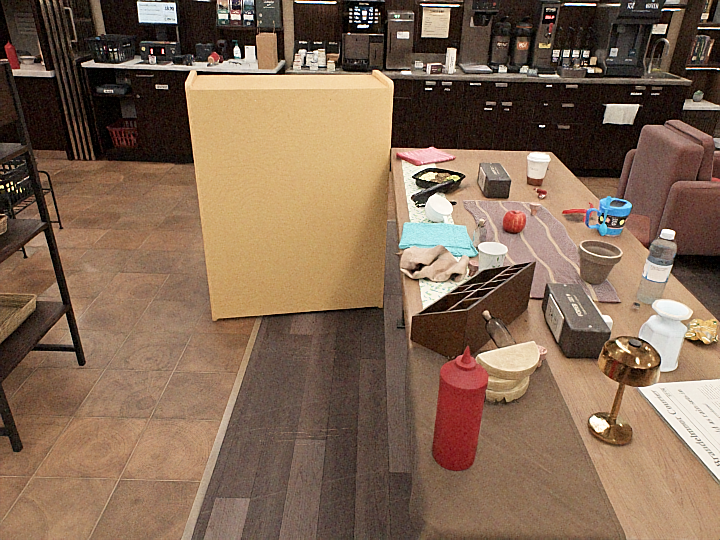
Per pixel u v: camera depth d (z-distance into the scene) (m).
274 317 3.130
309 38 5.447
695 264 3.828
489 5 4.841
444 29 5.375
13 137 5.403
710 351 1.347
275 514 2.004
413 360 1.284
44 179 5.017
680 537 0.900
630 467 1.024
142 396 2.534
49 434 2.322
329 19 5.366
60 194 4.706
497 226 1.975
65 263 3.635
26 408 2.454
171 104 5.215
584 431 1.101
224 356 2.806
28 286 3.368
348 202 2.894
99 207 4.478
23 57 5.379
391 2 5.288
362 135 2.746
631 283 1.635
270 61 4.996
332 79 2.838
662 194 3.617
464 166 2.587
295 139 2.696
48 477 2.132
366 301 3.191
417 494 0.991
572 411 1.150
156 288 3.381
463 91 5.026
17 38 5.509
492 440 1.071
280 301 3.091
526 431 1.095
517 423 1.114
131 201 4.608
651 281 1.500
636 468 1.022
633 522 0.922
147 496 2.061
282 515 2.002
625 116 5.046
